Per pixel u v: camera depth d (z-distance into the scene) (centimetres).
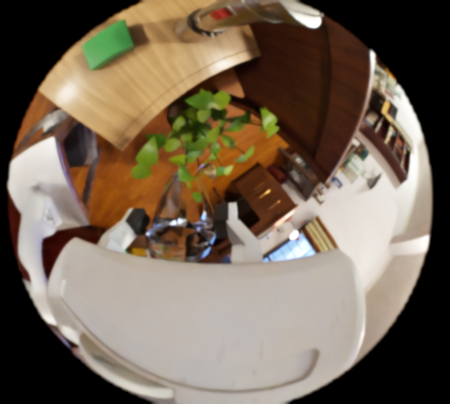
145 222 10.0
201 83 62.6
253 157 152.2
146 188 110.6
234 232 6.8
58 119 18.5
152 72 11.6
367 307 48.0
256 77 33.0
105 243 6.7
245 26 7.7
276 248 187.6
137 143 75.0
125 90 11.6
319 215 162.6
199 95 21.5
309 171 186.6
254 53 13.7
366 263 99.5
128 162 81.6
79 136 31.7
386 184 104.2
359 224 126.2
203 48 11.1
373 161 127.7
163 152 92.6
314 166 36.4
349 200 144.3
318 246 137.6
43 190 13.1
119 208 108.5
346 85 8.4
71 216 27.2
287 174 192.7
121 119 15.0
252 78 35.5
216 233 8.5
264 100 41.7
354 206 137.7
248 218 200.8
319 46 6.0
